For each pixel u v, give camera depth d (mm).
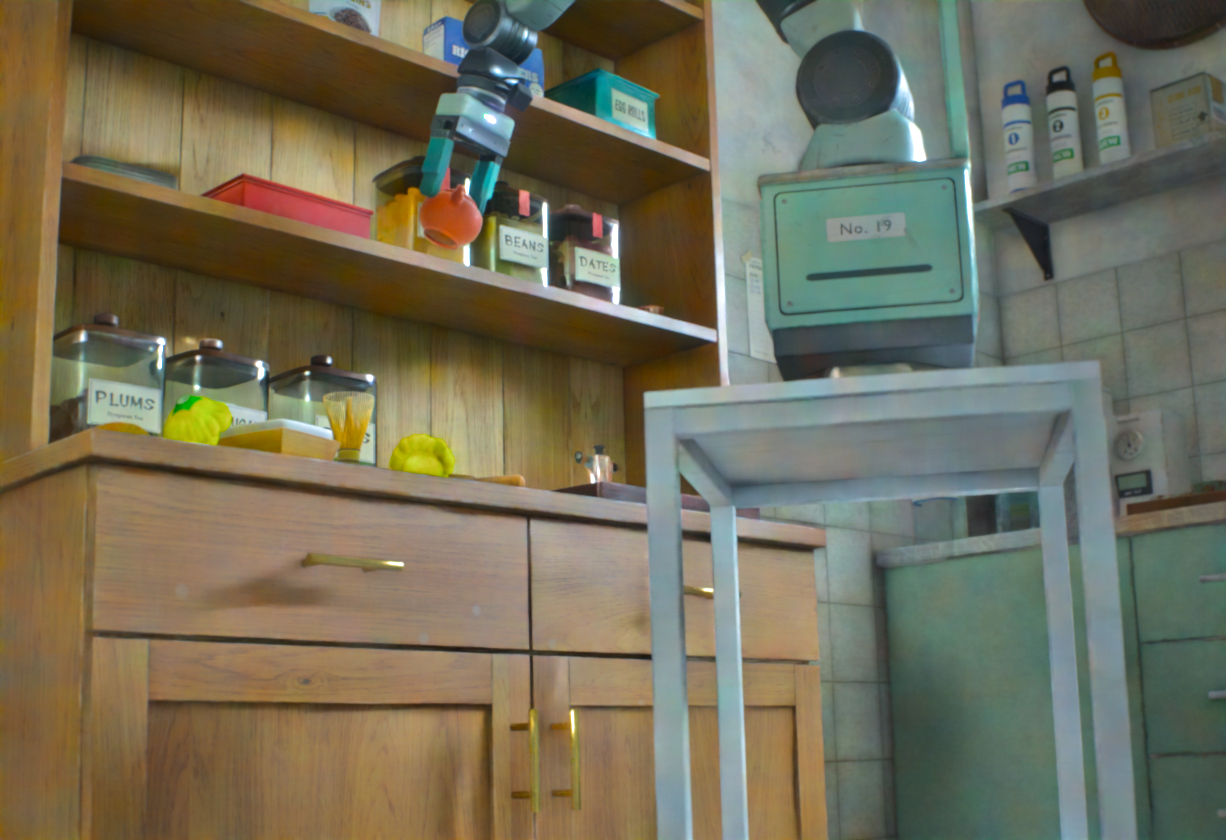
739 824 1732
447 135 1872
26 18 1744
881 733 2974
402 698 1703
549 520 1904
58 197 1654
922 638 2960
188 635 1533
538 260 2247
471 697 1774
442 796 1732
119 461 1496
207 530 1557
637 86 2446
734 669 1763
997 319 3532
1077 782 1670
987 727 2836
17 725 1547
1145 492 3010
